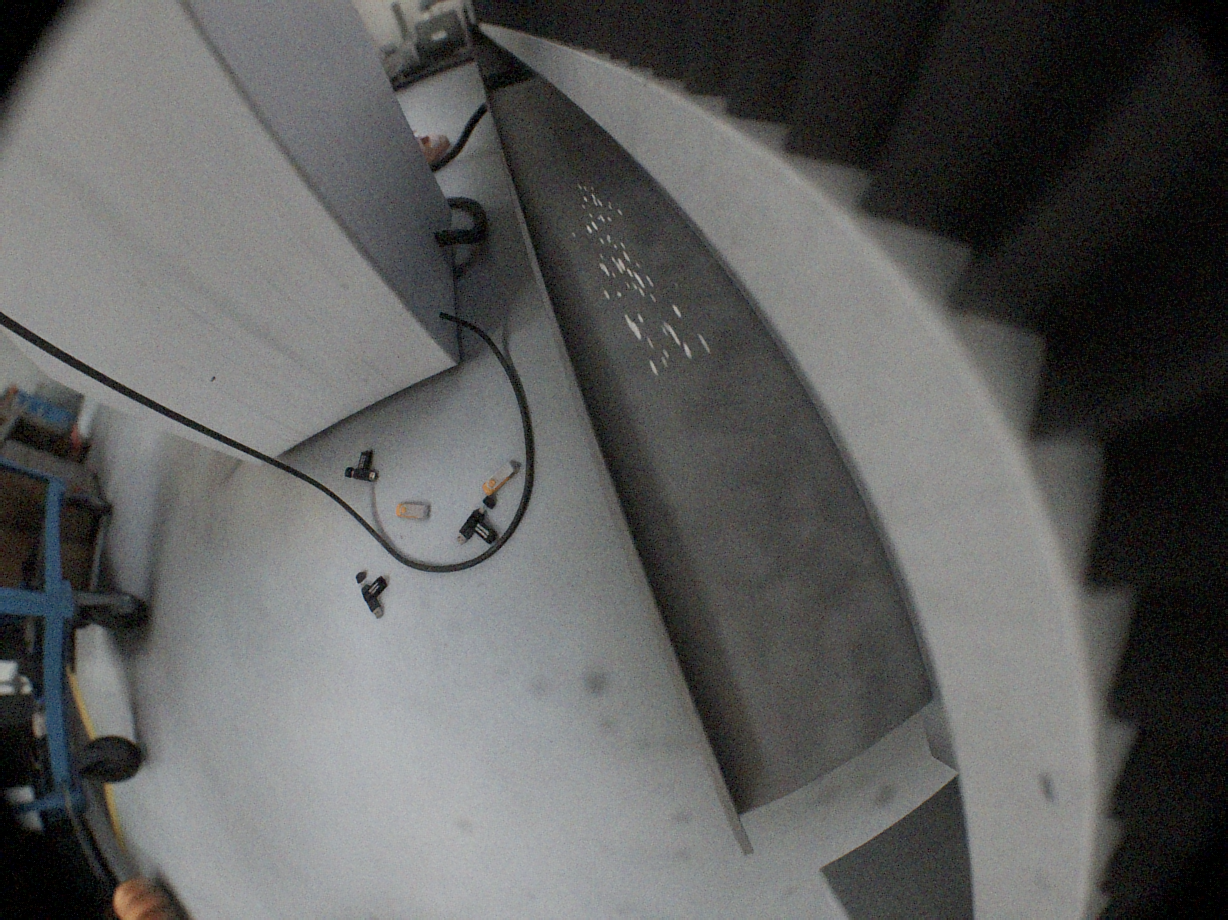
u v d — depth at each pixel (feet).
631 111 0.548
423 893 0.659
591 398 1.005
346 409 1.383
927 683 0.635
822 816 0.796
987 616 0.200
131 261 0.296
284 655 1.100
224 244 0.492
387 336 1.142
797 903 0.613
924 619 0.292
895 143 0.173
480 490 1.381
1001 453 0.176
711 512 0.869
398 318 1.094
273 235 0.577
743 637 0.751
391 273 0.968
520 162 1.629
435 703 1.062
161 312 0.469
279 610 1.187
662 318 1.099
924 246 0.241
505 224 2.048
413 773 0.933
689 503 0.881
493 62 2.800
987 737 0.179
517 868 0.769
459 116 3.360
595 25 0.492
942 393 0.222
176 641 1.046
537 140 1.752
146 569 1.236
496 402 1.527
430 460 1.443
